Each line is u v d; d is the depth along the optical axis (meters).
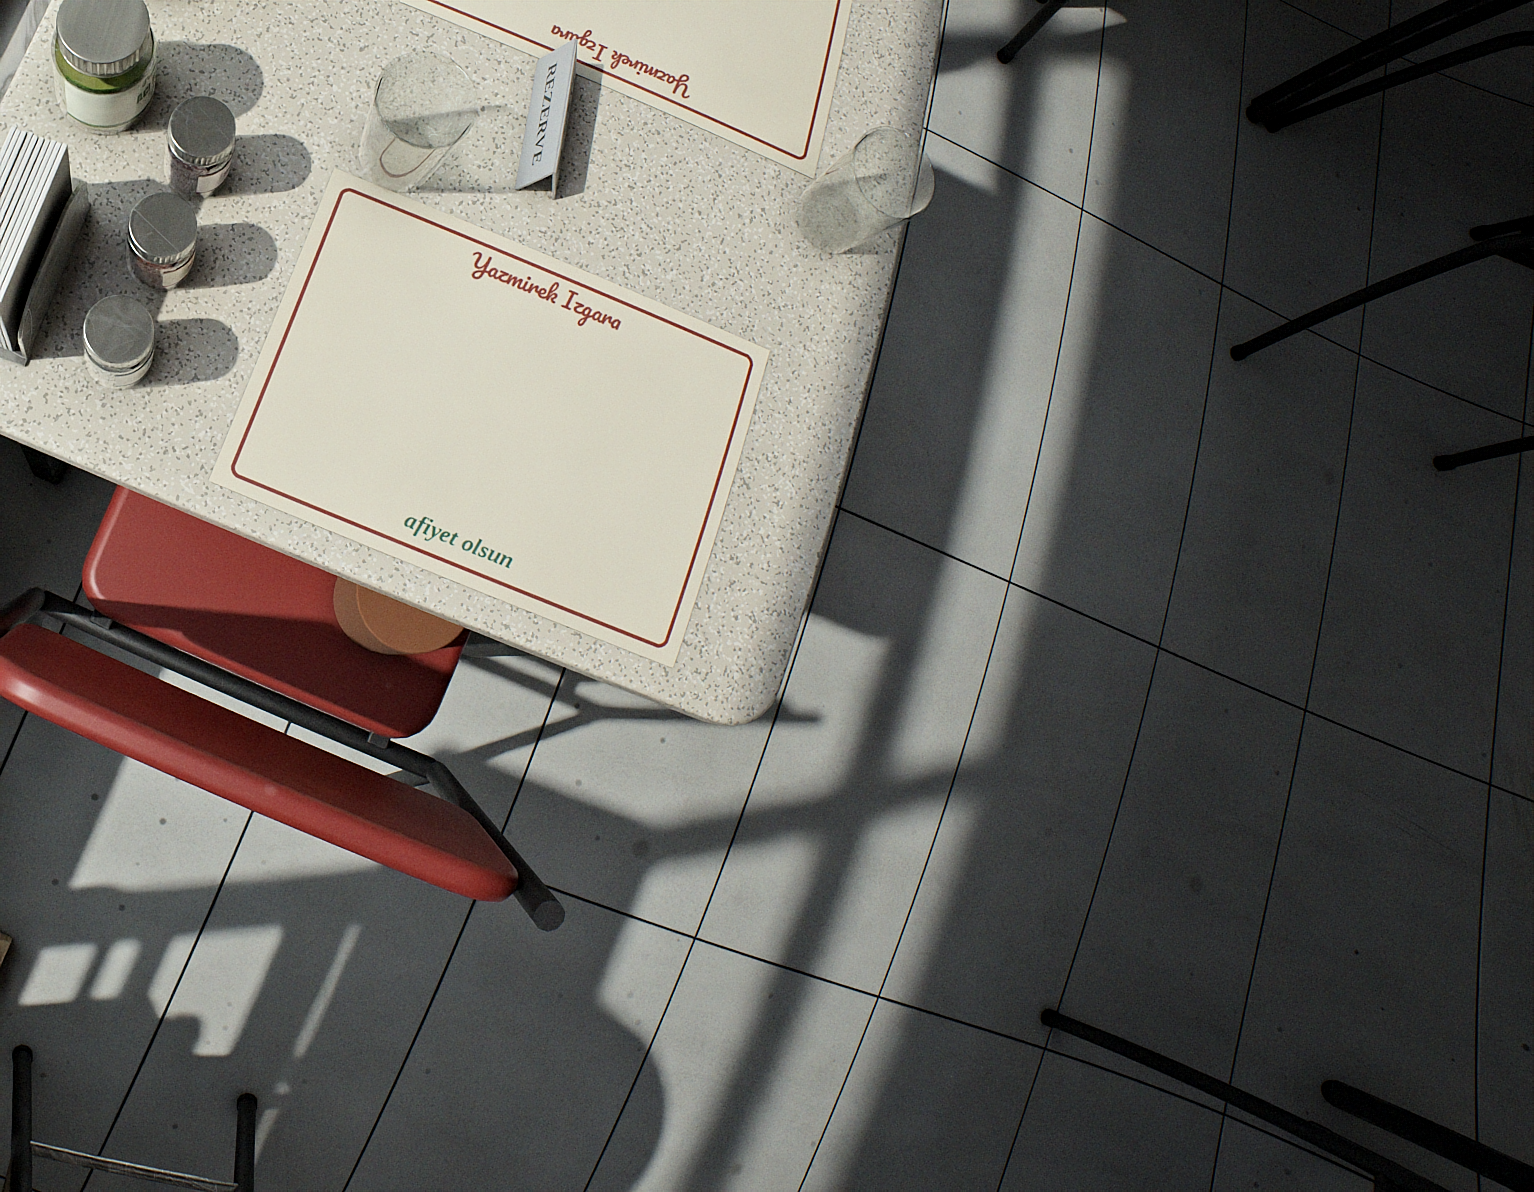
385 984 1.517
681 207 0.974
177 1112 1.481
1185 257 1.728
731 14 1.013
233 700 1.608
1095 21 1.828
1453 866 1.491
